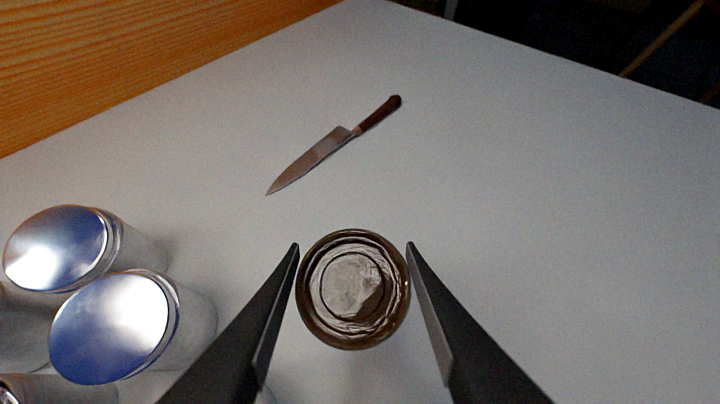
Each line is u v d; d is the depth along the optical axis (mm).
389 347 303
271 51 673
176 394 89
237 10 631
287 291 152
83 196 425
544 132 499
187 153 476
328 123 518
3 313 251
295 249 178
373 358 297
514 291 336
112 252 271
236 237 382
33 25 421
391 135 498
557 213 400
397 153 472
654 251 365
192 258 365
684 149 471
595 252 365
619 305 326
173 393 90
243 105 552
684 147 474
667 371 288
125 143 492
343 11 802
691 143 479
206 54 632
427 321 135
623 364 292
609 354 297
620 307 325
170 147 485
